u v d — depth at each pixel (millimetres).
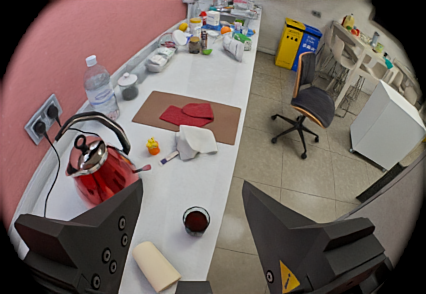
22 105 348
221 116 745
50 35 355
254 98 2264
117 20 644
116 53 746
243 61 1053
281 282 71
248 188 114
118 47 742
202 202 539
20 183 383
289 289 63
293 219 78
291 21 2277
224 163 623
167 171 587
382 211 523
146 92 806
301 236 63
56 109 473
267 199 99
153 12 889
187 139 596
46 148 496
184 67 952
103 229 69
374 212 573
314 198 1531
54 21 341
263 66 2814
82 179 363
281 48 2645
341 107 2418
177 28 1262
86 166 352
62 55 446
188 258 440
